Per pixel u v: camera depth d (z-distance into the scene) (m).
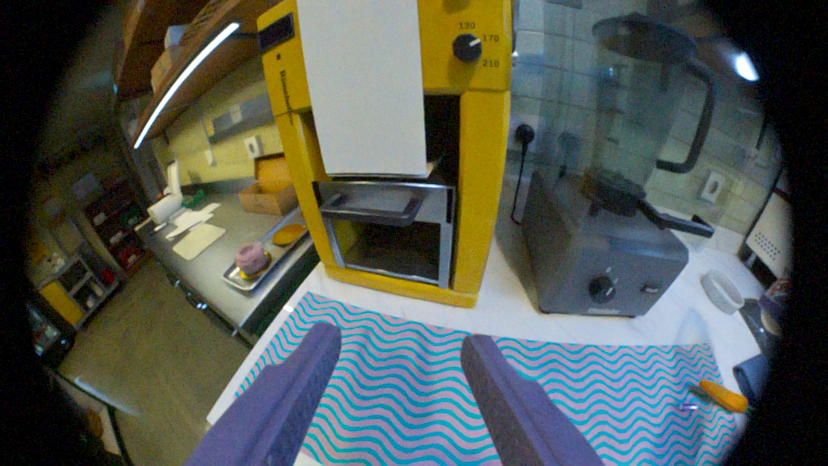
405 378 0.226
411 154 0.180
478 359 0.068
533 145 0.400
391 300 0.325
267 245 0.466
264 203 0.578
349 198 0.229
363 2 0.104
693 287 0.222
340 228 0.313
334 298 0.333
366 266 0.305
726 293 0.163
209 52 0.273
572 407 0.161
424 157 0.178
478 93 0.135
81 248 0.956
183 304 1.386
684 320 0.183
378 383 0.222
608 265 0.185
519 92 0.358
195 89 0.460
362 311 0.310
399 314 0.303
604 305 0.220
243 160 0.727
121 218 1.509
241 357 1.060
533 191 0.348
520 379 0.052
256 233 0.519
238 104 0.558
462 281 0.261
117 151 1.348
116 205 1.510
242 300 0.329
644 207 0.125
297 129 0.200
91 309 0.929
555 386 0.188
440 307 0.308
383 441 0.166
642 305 0.197
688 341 0.153
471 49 0.106
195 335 1.142
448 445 0.159
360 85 0.152
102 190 1.234
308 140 0.217
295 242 0.446
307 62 0.146
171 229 0.643
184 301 1.417
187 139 0.765
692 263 0.271
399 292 0.314
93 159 0.978
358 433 0.173
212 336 1.159
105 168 1.214
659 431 0.090
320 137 0.194
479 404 0.059
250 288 0.337
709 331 0.141
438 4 0.098
